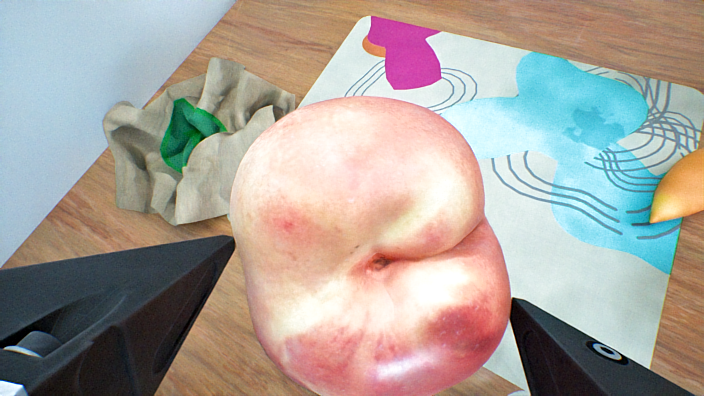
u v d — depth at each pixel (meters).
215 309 0.341
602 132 0.346
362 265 0.087
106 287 0.063
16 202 0.401
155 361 0.071
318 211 0.073
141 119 0.371
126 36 0.436
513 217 0.325
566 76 0.382
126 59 0.446
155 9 0.454
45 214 0.433
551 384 0.079
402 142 0.079
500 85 0.393
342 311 0.079
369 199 0.074
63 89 0.398
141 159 0.404
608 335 0.272
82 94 0.417
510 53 0.410
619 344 0.268
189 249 0.088
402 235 0.079
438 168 0.078
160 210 0.376
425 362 0.076
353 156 0.075
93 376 0.052
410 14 0.474
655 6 0.404
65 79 0.396
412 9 0.477
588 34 0.404
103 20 0.407
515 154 0.353
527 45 0.414
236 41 0.516
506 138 0.363
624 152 0.333
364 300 0.082
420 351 0.075
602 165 0.332
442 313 0.075
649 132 0.337
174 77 0.506
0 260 0.409
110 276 0.067
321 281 0.079
